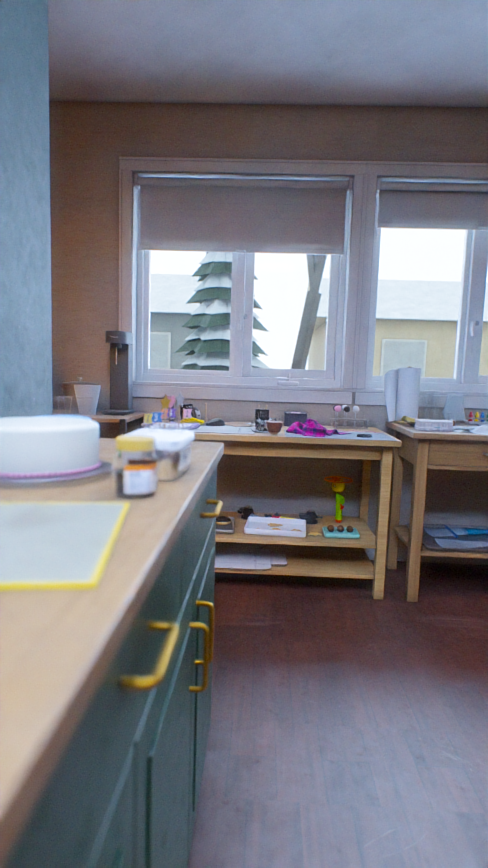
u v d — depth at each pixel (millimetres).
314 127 2834
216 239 2969
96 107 2865
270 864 1156
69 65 2525
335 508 3068
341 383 3036
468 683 1866
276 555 2761
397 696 1777
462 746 1546
